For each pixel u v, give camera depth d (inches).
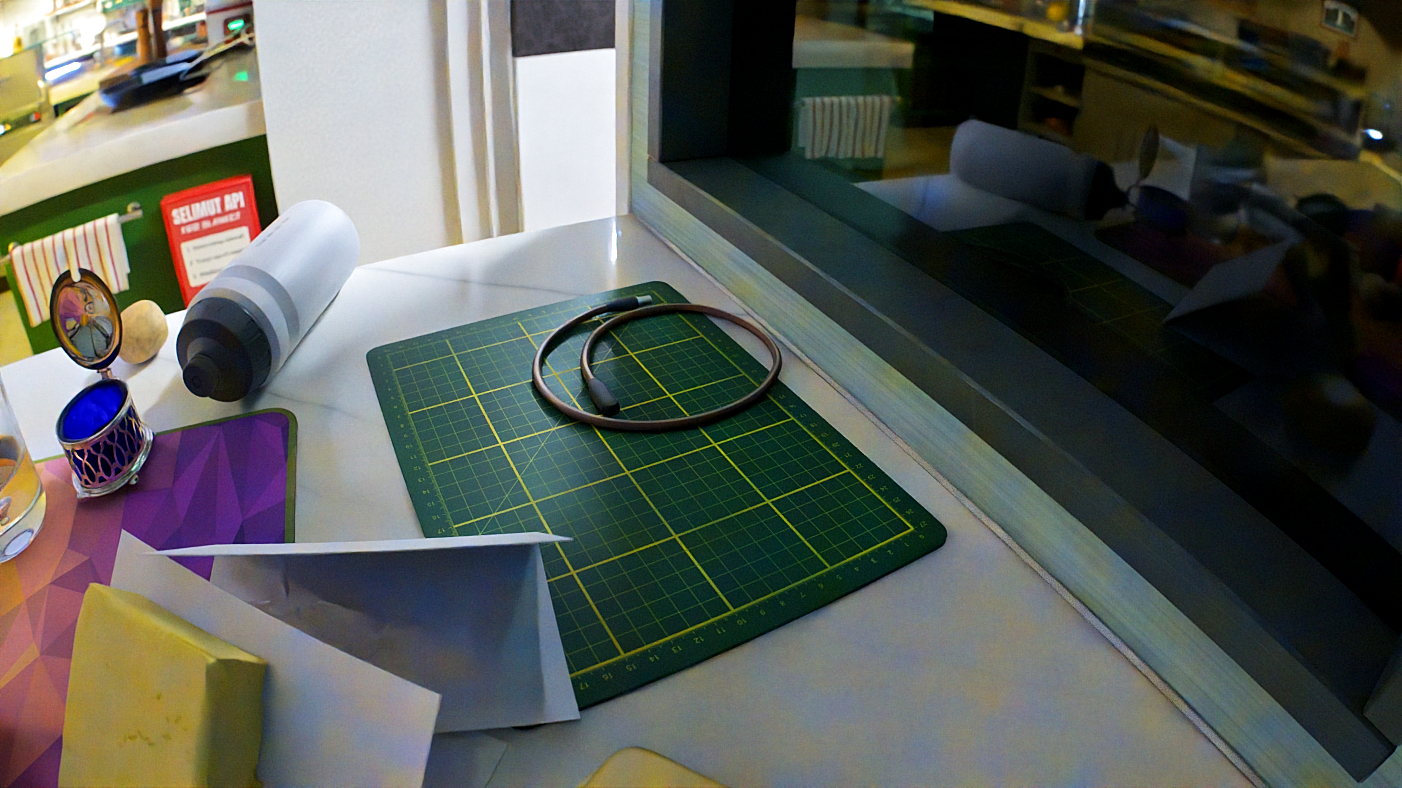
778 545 13.39
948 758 9.79
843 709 10.61
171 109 49.87
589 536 13.41
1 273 98.41
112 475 12.71
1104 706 10.32
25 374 16.87
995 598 12.43
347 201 55.07
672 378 17.75
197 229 49.45
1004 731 10.12
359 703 7.61
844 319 16.73
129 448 13.16
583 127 59.09
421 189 57.72
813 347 18.41
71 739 6.46
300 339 17.74
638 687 10.85
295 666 7.82
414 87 53.06
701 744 10.07
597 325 19.69
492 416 16.26
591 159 60.94
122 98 53.23
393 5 48.77
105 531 12.12
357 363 18.02
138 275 49.89
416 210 58.42
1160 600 10.42
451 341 18.82
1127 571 11.03
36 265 42.44
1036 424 12.47
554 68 55.22
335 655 7.81
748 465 15.23
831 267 17.36
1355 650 7.66
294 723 7.62
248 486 13.78
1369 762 6.42
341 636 10.53
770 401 17.11
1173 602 10.01
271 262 16.71
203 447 14.68
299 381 17.25
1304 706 7.66
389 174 55.73
